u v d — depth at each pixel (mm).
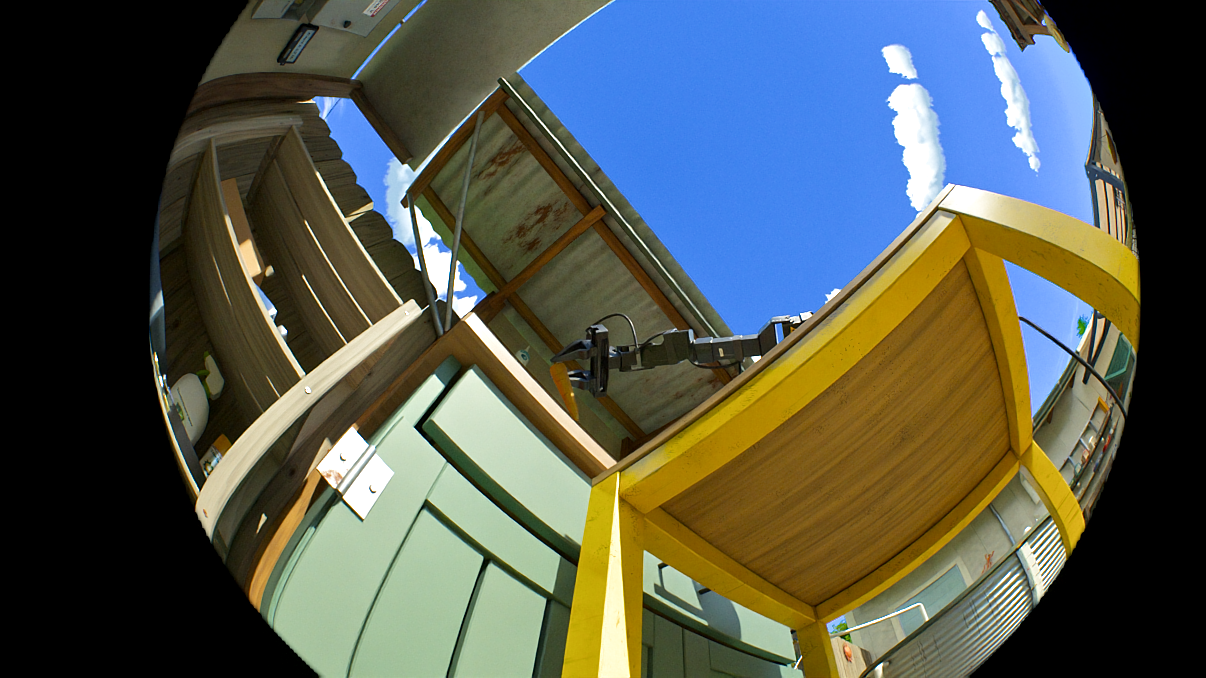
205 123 440
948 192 332
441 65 1426
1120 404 98
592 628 234
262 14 344
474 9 1339
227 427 402
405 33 1329
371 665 110
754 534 446
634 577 302
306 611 100
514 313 1758
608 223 1572
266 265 723
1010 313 325
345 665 85
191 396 269
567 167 1524
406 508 256
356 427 737
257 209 677
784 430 402
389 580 195
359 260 717
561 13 1397
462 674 168
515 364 503
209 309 404
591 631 232
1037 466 340
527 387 493
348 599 146
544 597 306
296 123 640
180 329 325
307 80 972
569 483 465
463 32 1378
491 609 250
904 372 384
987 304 340
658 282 1646
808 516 439
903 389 390
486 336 486
